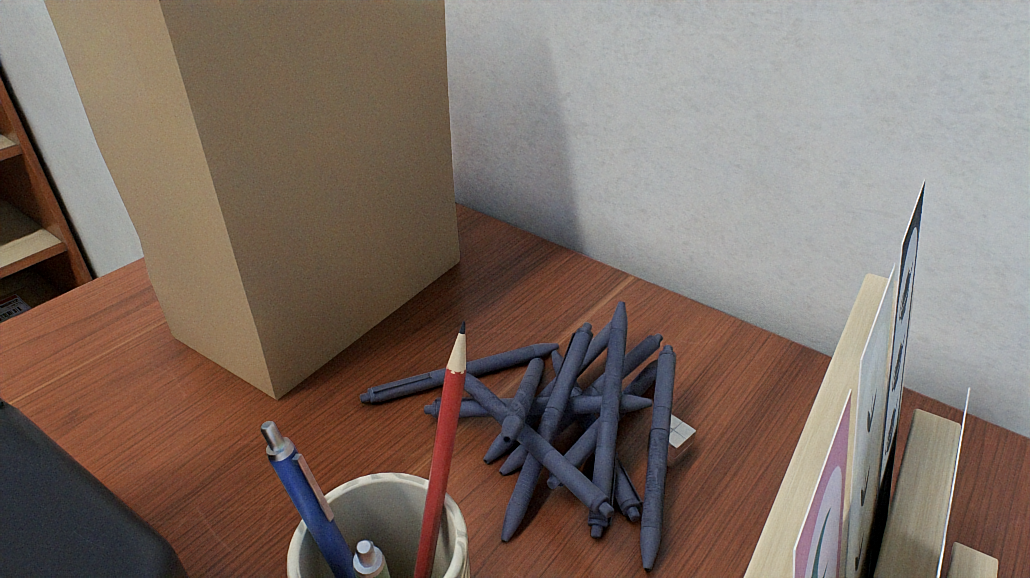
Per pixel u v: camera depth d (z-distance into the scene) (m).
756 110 0.469
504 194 0.664
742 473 0.418
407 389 0.466
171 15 0.322
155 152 0.410
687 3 0.464
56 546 0.230
